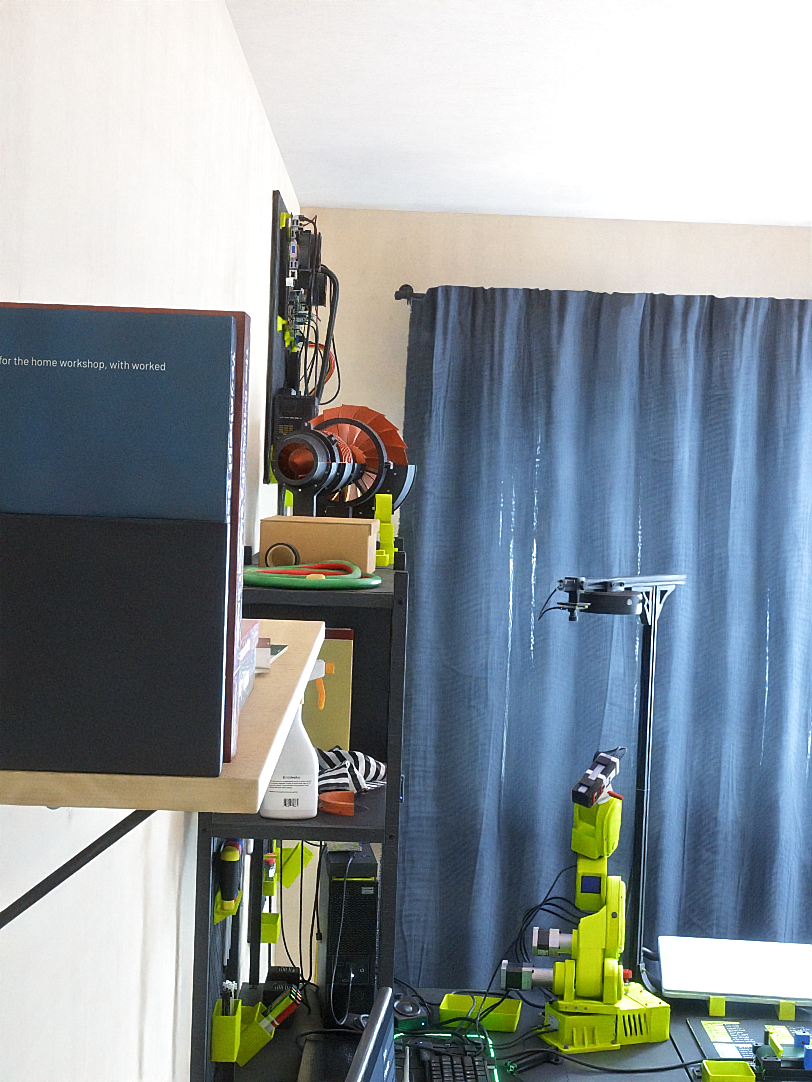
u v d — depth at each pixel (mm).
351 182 4177
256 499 3495
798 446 4500
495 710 4546
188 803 878
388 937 2411
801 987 3450
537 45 2744
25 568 872
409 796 4565
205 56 2329
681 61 2815
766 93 3029
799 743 4578
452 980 4594
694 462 4533
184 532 872
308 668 1399
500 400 4485
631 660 4566
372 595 2388
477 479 4507
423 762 4565
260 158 3287
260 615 2919
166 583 873
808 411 4506
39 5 1271
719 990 3430
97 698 875
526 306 4504
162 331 881
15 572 872
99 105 1536
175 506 886
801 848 4606
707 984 3454
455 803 4574
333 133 3554
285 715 1103
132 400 883
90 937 1652
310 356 4631
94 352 881
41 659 874
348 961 3219
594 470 4517
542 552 4518
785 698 4530
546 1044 3213
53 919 1459
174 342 882
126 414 883
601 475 4511
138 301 1809
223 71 2566
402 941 4589
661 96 3085
